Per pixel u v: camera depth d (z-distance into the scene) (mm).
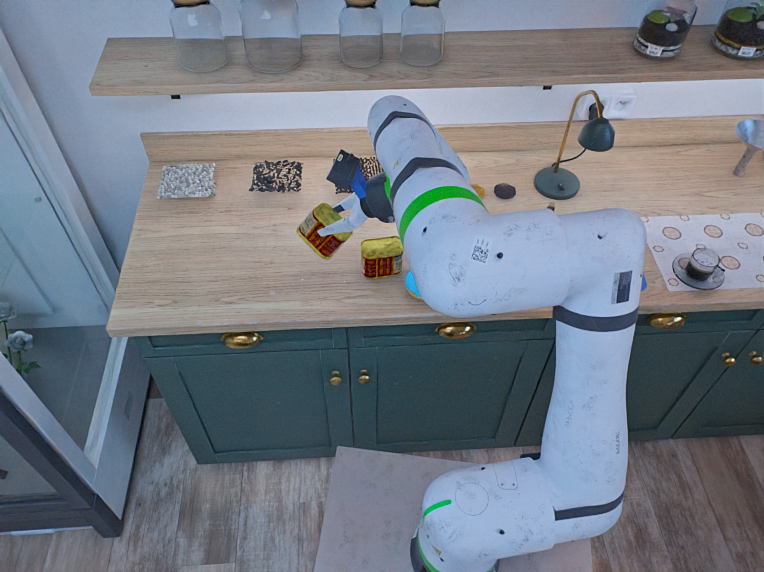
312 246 1399
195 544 2025
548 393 1873
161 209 1666
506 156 1822
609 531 2069
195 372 1677
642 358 1768
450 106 1728
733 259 1578
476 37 1540
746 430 2157
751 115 1807
